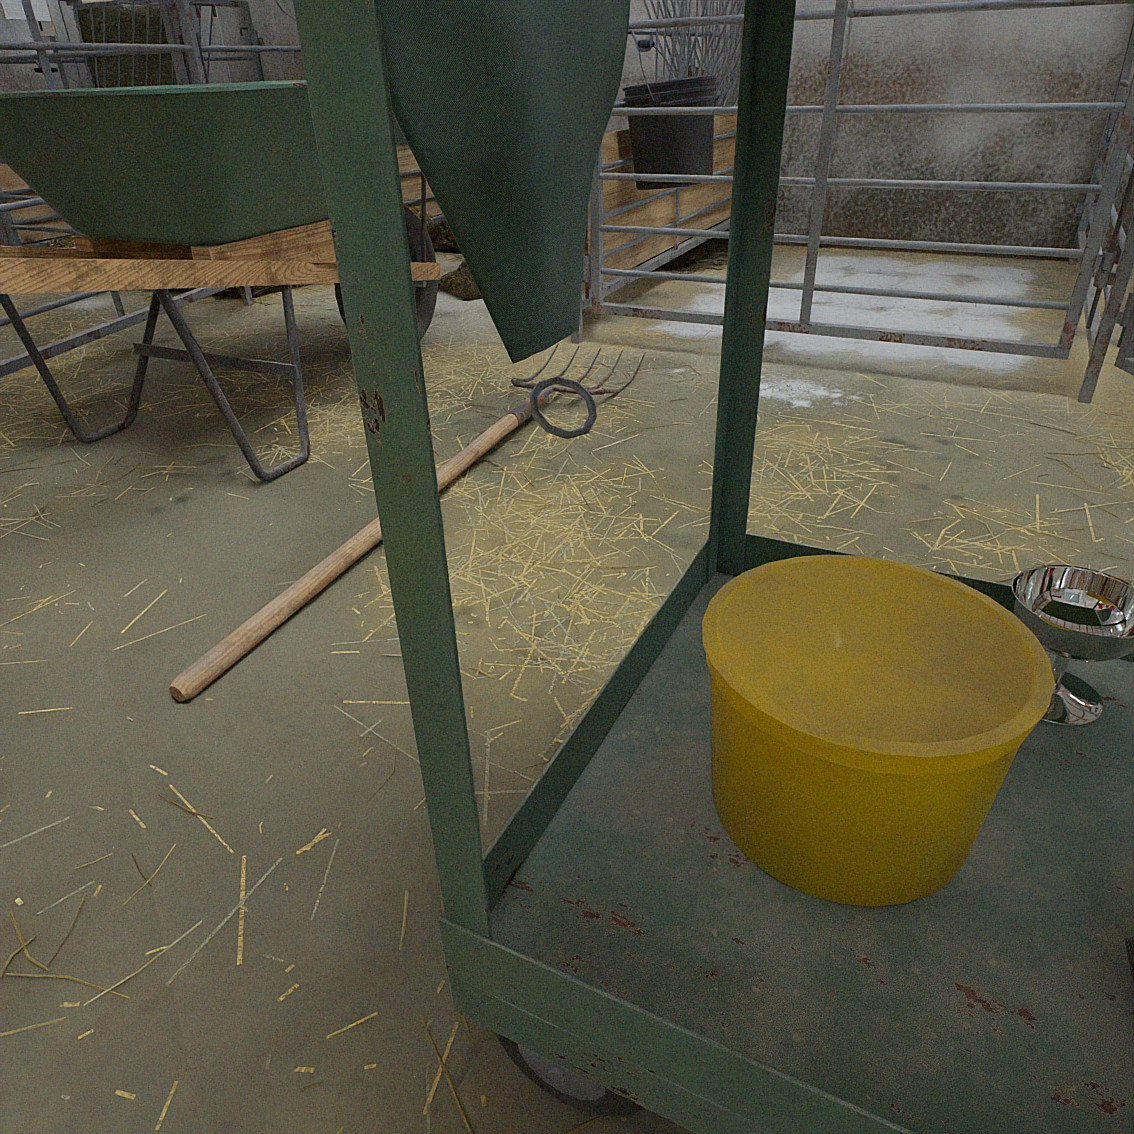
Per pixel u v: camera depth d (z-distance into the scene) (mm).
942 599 553
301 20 244
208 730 968
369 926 739
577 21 478
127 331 2516
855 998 466
